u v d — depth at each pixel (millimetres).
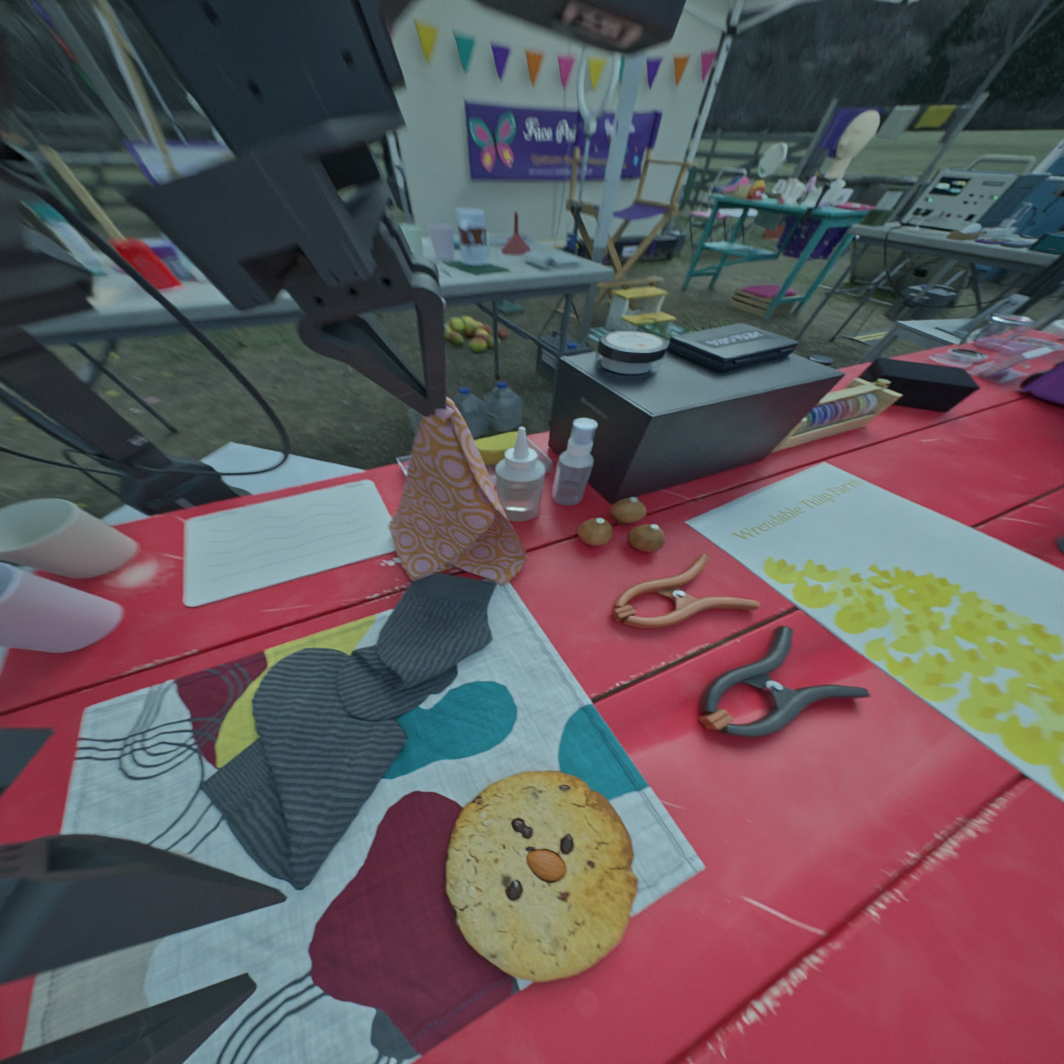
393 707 256
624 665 288
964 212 1751
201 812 220
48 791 226
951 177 1737
